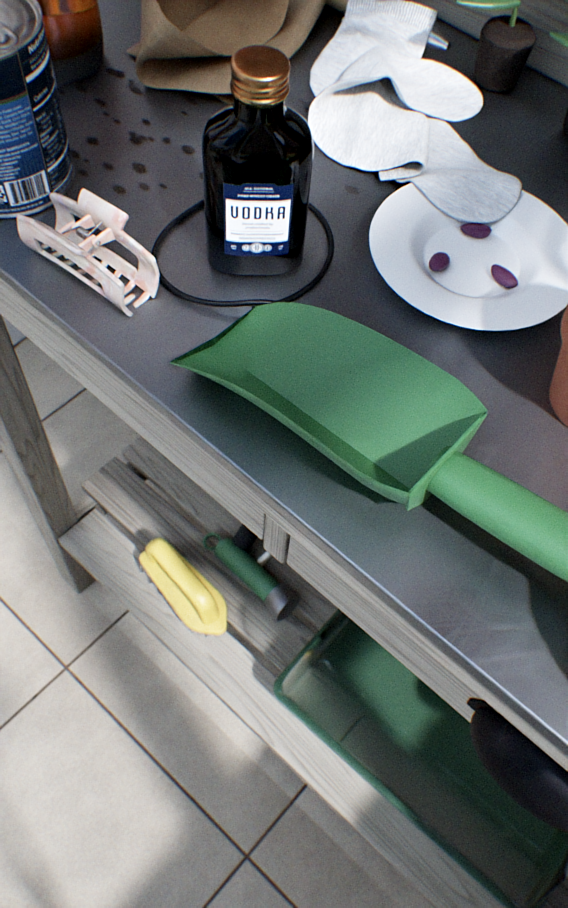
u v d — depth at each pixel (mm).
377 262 513
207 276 519
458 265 534
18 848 1125
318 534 426
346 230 551
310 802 1183
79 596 1328
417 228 539
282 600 1071
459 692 478
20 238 526
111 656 1278
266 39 640
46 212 541
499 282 522
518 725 402
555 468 458
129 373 473
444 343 502
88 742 1207
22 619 1301
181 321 497
